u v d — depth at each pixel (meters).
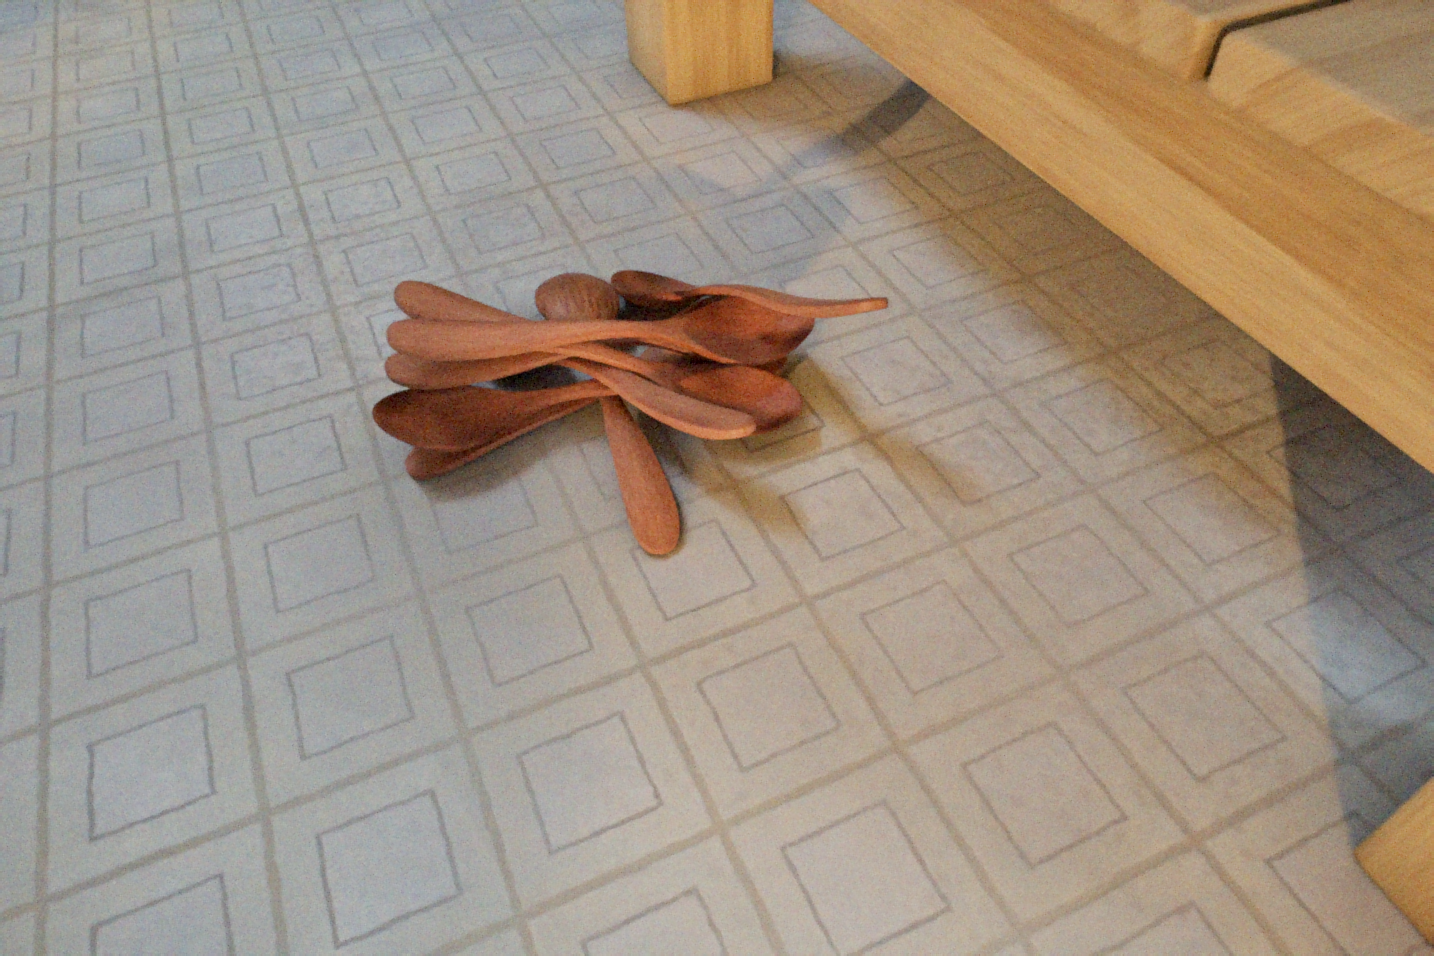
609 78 0.739
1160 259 0.357
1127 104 0.348
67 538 0.441
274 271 0.578
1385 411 0.294
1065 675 0.382
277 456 0.473
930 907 0.324
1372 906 0.321
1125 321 0.529
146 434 0.486
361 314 0.548
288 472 0.466
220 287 0.568
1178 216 0.343
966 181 0.629
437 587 0.418
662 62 0.687
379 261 0.582
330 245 0.595
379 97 0.726
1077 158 0.379
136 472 0.468
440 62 0.764
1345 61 0.272
